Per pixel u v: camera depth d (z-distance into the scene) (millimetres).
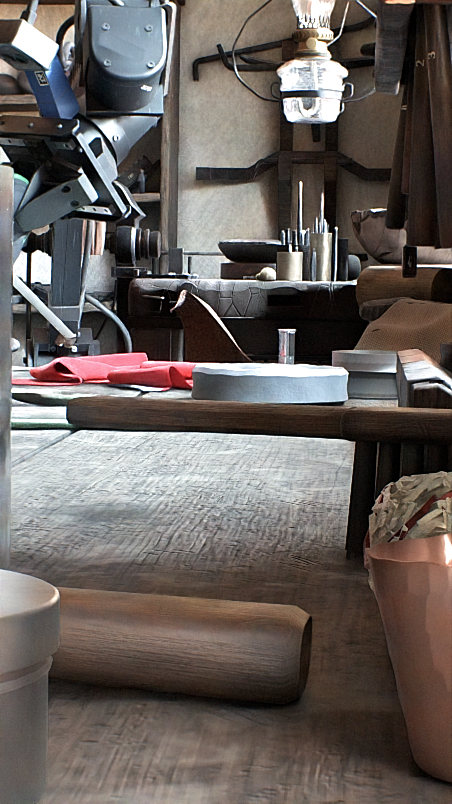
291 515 892
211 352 3548
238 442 1272
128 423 776
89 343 2290
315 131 5344
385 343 2351
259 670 492
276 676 491
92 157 1545
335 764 445
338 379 1614
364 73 5396
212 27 5415
